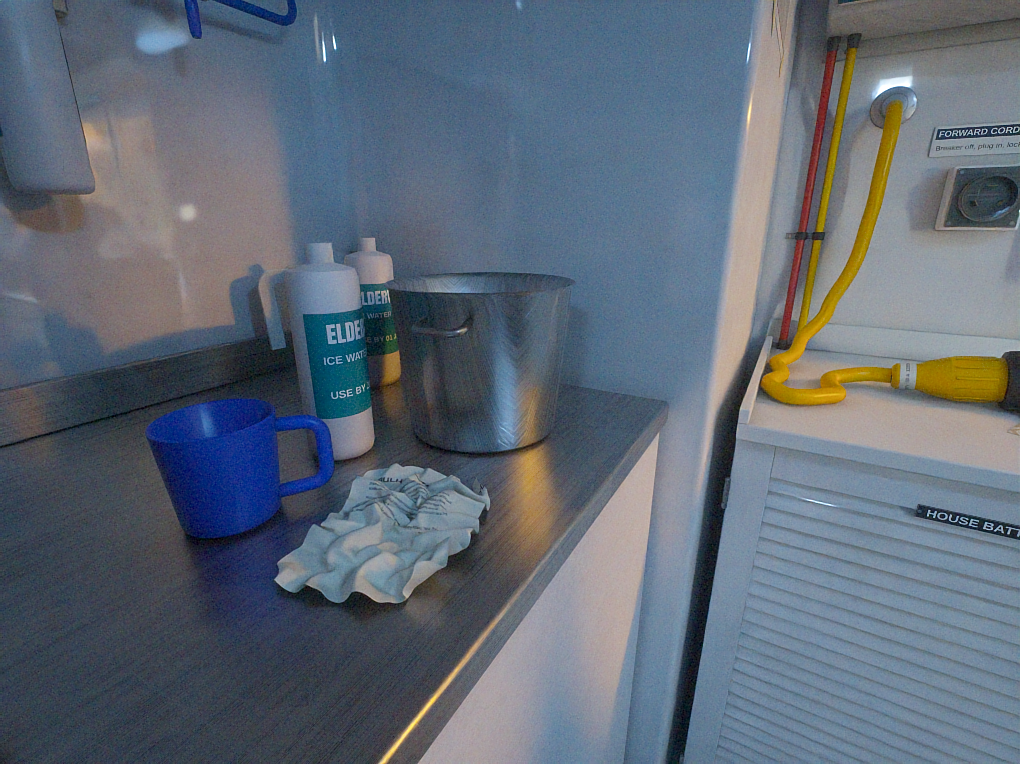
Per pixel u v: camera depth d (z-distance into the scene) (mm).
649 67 557
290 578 308
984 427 642
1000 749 619
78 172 466
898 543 621
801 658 729
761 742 806
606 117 596
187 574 319
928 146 878
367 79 765
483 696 301
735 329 740
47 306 532
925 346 948
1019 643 576
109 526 370
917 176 897
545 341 463
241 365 723
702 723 847
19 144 433
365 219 846
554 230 672
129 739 214
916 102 865
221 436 326
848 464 619
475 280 601
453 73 686
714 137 543
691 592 808
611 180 614
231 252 699
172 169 617
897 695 669
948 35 815
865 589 654
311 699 234
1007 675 591
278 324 715
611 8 560
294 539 355
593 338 687
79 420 561
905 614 639
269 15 641
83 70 526
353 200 841
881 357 989
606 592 533
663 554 723
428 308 434
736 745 831
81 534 360
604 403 626
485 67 659
